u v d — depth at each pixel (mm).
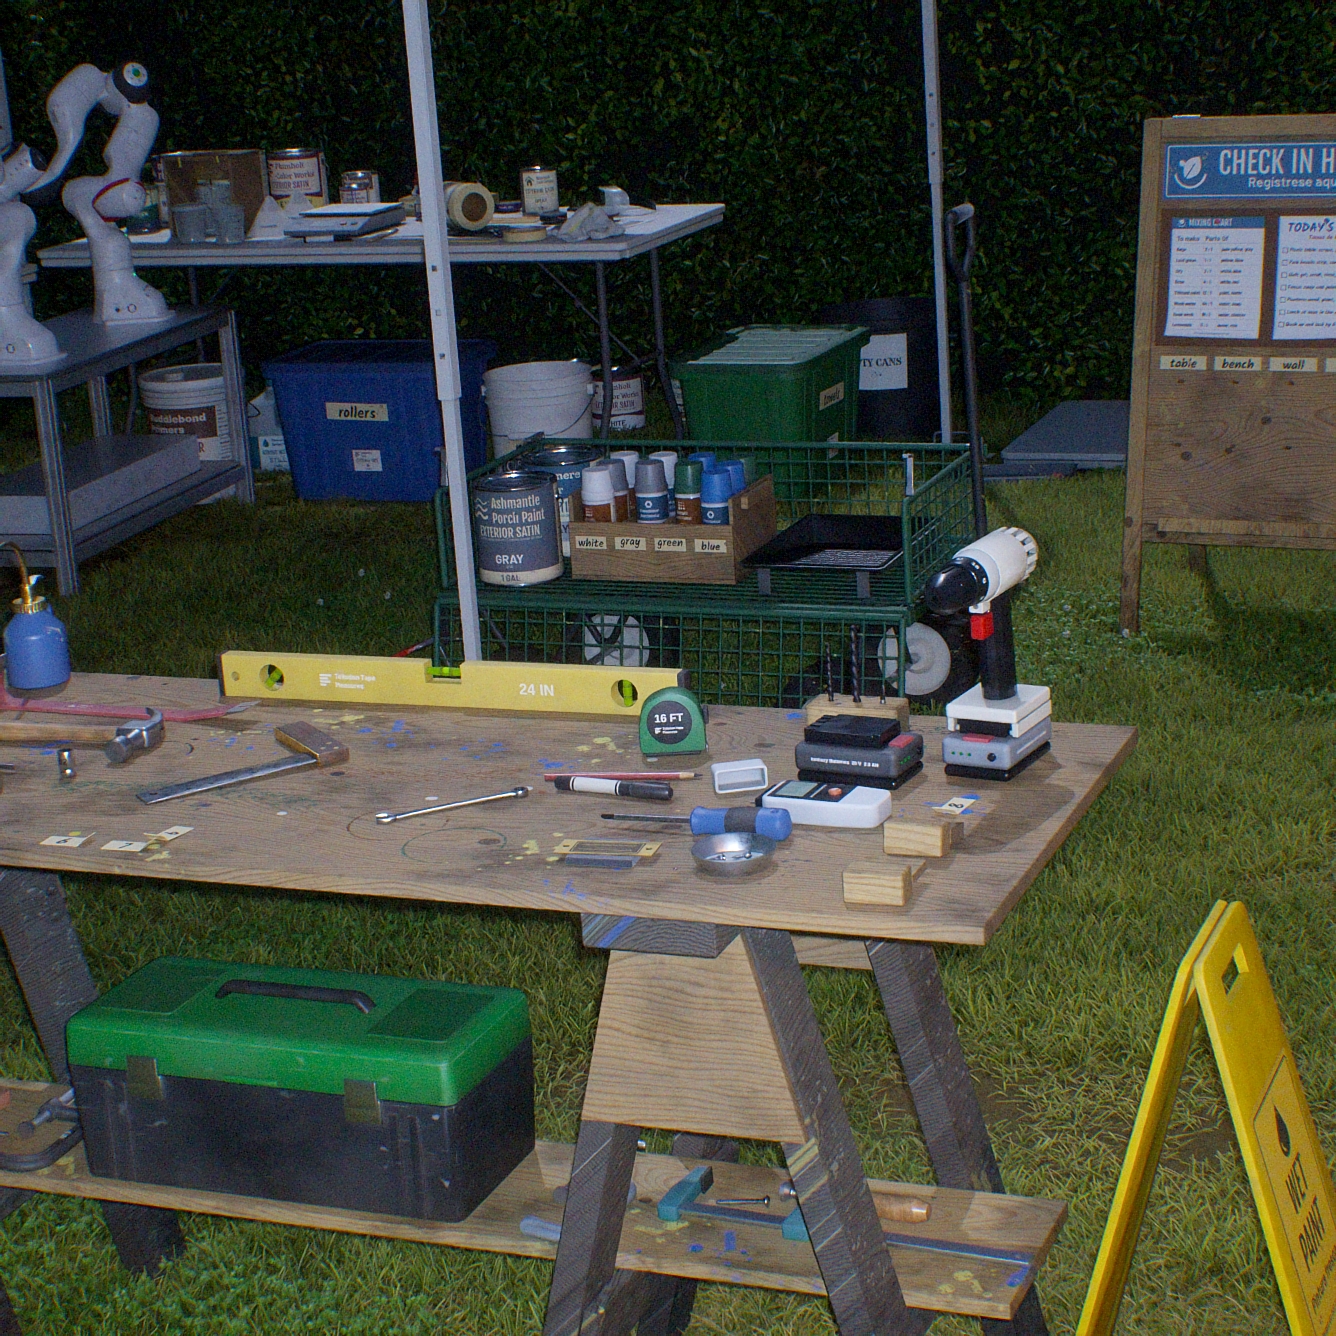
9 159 7508
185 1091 3236
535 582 5550
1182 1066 3118
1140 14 8252
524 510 5508
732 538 5428
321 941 4679
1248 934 3038
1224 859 4789
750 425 7596
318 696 3439
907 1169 3792
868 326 7948
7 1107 3539
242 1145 3230
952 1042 3190
